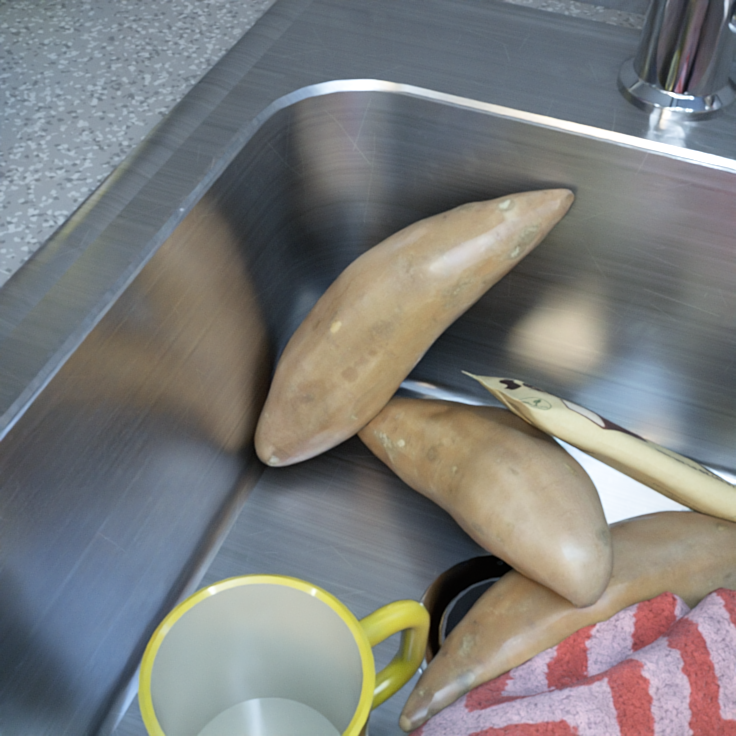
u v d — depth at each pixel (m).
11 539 0.338
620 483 0.530
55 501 0.358
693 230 0.457
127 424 0.395
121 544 0.412
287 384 0.502
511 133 0.460
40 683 0.377
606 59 0.489
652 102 0.453
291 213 0.493
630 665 0.378
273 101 0.454
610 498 0.524
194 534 0.479
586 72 0.480
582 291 0.499
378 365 0.484
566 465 0.422
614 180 0.456
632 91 0.459
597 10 0.528
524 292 0.511
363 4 0.519
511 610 0.428
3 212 0.397
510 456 0.429
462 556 0.496
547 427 0.425
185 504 0.462
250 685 0.427
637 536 0.446
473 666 0.416
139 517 0.422
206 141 0.430
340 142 0.485
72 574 0.381
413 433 0.488
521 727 0.363
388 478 0.528
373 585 0.484
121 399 0.386
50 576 0.367
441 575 0.487
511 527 0.412
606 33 0.504
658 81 0.452
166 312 0.404
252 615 0.391
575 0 0.552
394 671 0.419
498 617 0.427
